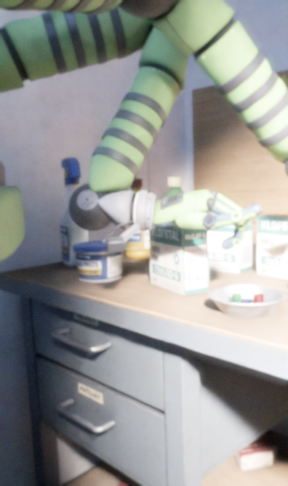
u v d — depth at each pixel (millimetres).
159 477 841
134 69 1405
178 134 1565
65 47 761
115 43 778
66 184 1109
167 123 1524
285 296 699
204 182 1531
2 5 450
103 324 900
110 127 758
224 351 633
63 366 1049
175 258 837
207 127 1492
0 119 1124
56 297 924
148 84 751
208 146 1499
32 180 1198
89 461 1416
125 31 769
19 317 1207
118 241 679
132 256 1209
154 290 872
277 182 1340
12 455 1228
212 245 1026
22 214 636
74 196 731
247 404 990
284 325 646
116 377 893
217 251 1019
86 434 998
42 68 777
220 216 677
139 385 846
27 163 1184
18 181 1171
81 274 967
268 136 701
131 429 881
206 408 888
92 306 840
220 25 622
